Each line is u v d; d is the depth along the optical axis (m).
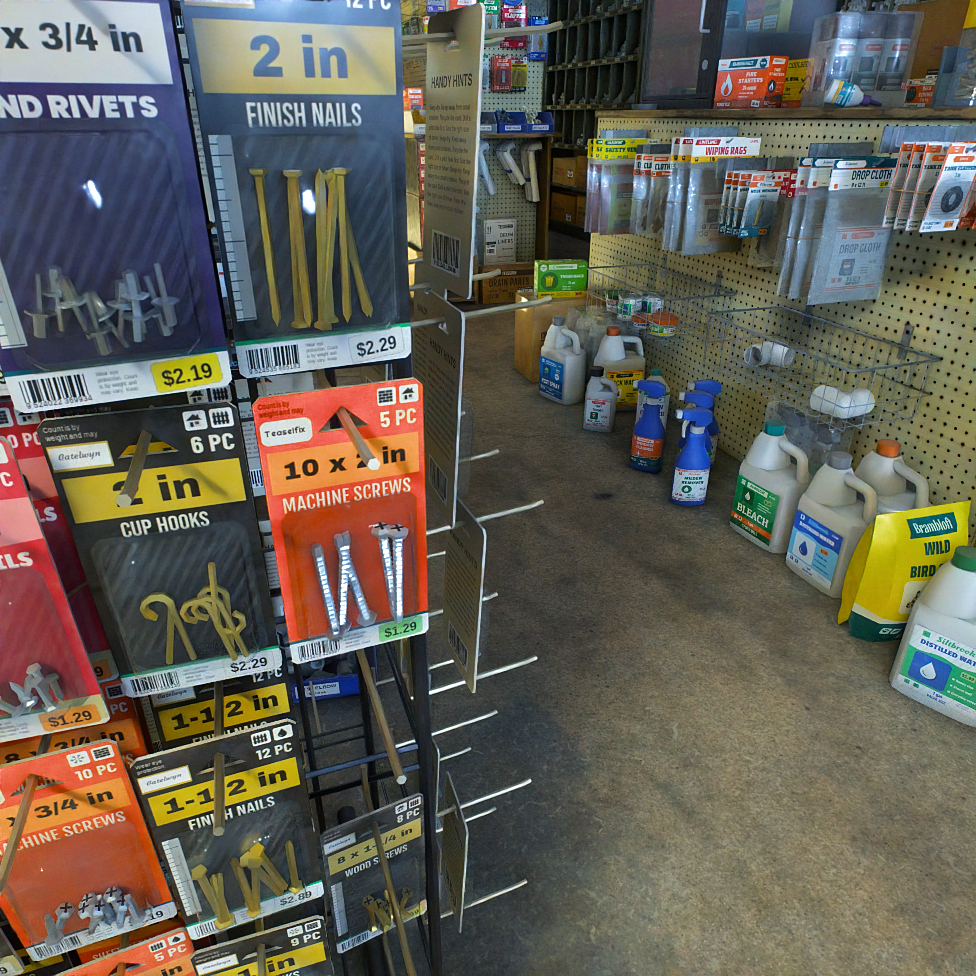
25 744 0.324
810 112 1.703
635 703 1.280
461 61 0.341
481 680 1.332
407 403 0.279
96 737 0.335
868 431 1.703
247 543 0.283
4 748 0.322
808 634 1.451
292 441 0.269
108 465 0.251
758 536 1.740
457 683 0.530
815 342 1.817
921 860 1.011
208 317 0.229
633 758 1.171
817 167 1.443
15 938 0.371
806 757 1.173
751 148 1.834
